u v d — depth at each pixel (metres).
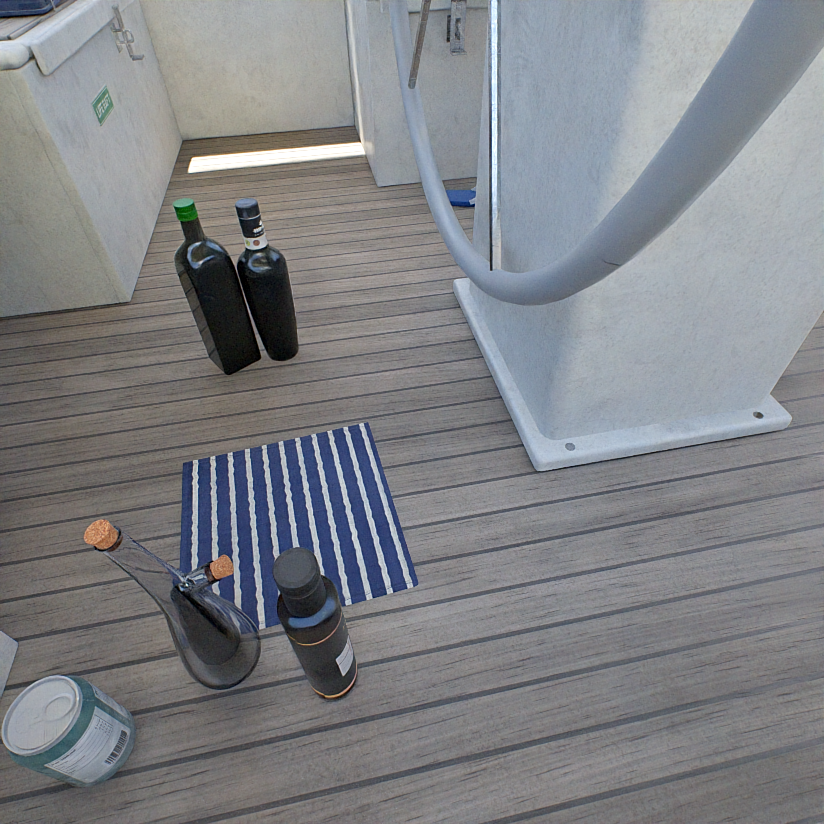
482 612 0.577
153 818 0.456
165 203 1.338
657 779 0.468
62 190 0.861
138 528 0.662
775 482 0.691
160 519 0.671
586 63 0.468
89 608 0.590
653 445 0.711
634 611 0.575
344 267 1.098
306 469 0.722
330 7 1.494
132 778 0.477
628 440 0.708
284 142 1.634
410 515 0.667
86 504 0.690
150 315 0.990
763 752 0.480
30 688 0.427
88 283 0.978
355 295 1.023
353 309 0.990
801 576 0.599
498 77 0.468
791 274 0.580
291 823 0.451
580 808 0.455
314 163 1.507
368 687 0.526
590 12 0.450
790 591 0.587
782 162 0.480
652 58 0.398
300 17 1.497
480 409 0.797
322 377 0.856
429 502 0.681
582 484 0.695
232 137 1.676
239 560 0.626
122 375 0.870
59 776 0.428
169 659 0.549
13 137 0.797
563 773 0.472
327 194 1.356
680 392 0.690
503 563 0.618
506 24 0.626
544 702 0.513
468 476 0.709
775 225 0.528
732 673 0.528
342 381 0.849
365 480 0.707
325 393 0.830
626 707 0.509
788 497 0.674
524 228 0.666
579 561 0.618
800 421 0.766
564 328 0.596
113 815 0.458
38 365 0.893
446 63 1.208
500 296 0.497
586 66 0.468
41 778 0.478
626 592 0.590
